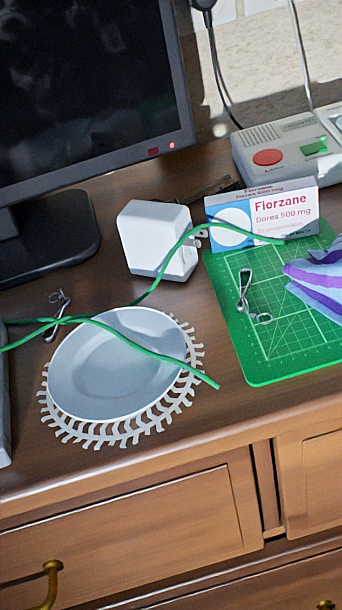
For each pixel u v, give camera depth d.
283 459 0.453
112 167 0.620
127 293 0.554
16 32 0.525
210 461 0.438
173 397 0.444
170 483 0.440
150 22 0.548
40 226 0.662
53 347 0.519
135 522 0.461
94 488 0.420
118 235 0.634
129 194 0.698
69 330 0.531
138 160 0.623
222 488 0.455
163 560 0.500
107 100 0.579
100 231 0.649
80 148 0.599
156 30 0.554
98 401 0.437
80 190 0.707
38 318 0.542
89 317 0.528
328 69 0.741
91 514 0.445
